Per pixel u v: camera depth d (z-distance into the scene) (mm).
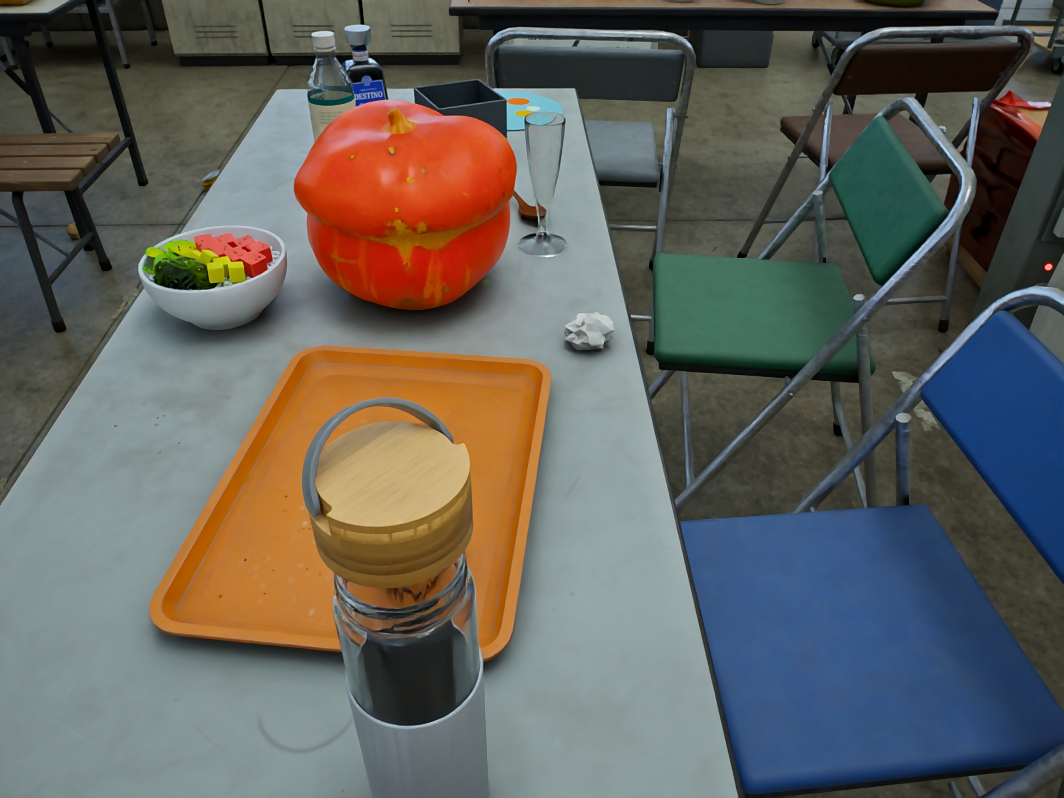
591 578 663
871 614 954
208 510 687
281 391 819
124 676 587
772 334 1419
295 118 1497
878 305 1225
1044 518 815
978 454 906
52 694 575
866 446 1076
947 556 1025
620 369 890
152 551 680
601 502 731
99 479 747
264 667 595
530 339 934
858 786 828
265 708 569
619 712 570
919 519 1075
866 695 871
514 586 628
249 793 522
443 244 886
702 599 970
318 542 337
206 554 666
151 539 691
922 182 1234
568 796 523
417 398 840
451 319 966
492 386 857
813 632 934
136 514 713
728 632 933
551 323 961
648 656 606
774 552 1028
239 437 795
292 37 4037
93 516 711
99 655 601
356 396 842
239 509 711
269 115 1509
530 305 992
